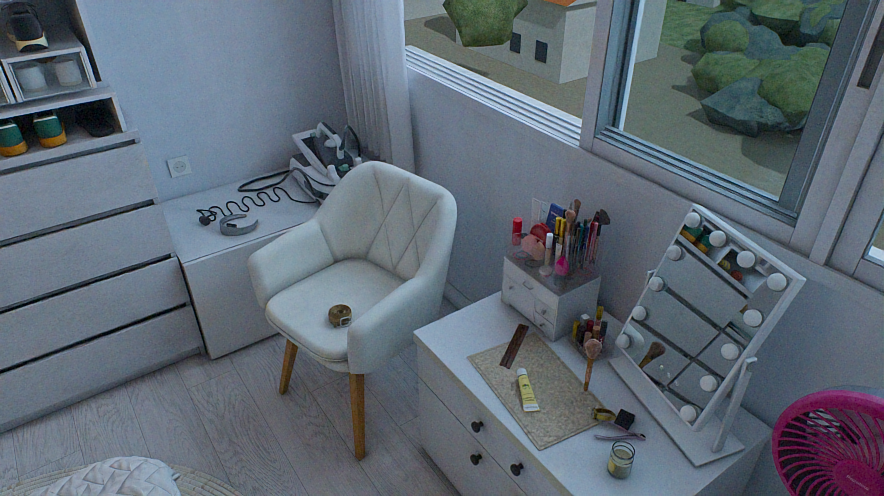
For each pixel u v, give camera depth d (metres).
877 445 0.893
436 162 2.518
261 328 2.550
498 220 2.283
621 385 1.652
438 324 1.862
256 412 2.278
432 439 2.017
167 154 2.537
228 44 2.475
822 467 0.970
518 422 1.548
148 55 2.325
